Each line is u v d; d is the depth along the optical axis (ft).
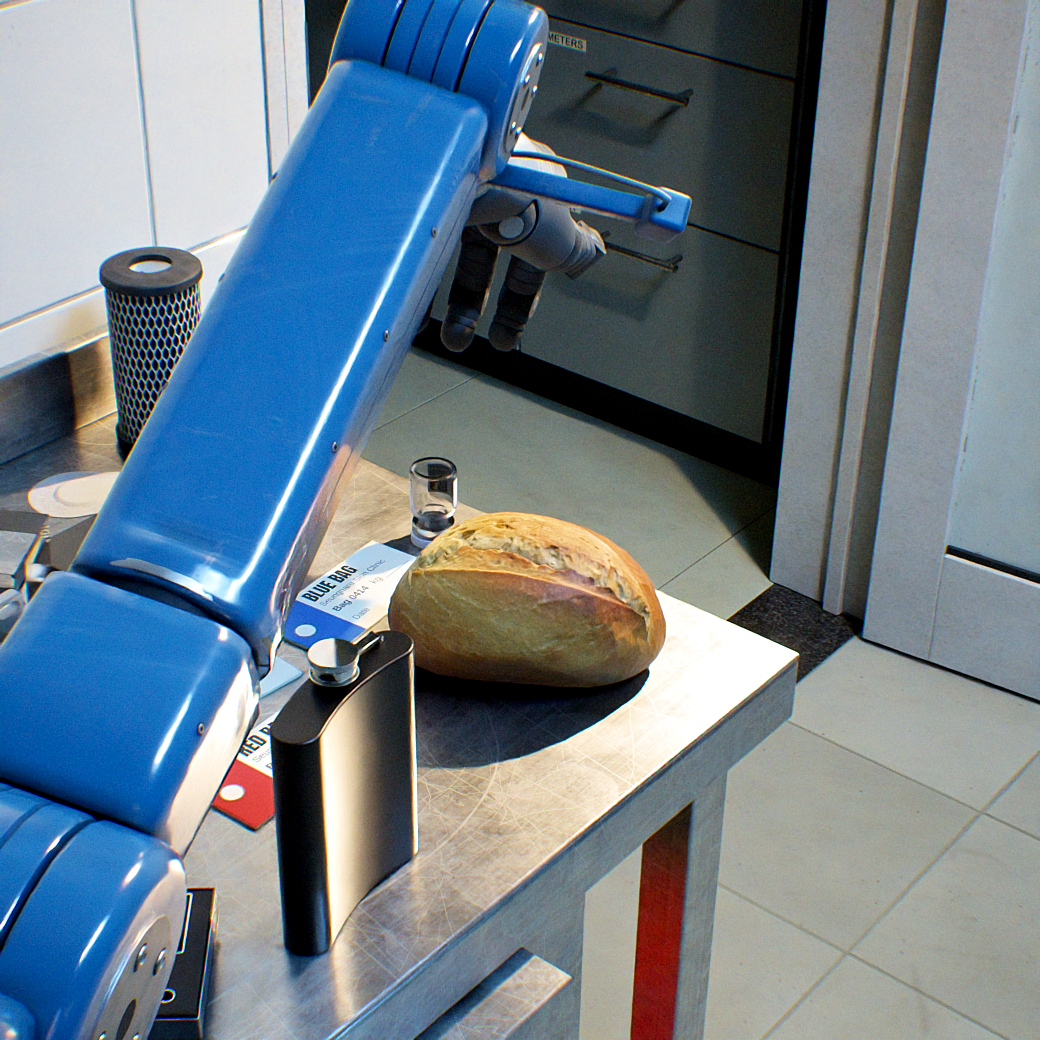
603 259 9.203
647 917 3.879
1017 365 7.308
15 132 3.885
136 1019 2.021
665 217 2.793
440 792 3.176
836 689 7.964
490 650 3.298
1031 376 7.295
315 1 9.749
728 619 8.390
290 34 4.379
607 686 3.432
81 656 2.114
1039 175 6.926
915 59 7.124
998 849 7.131
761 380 8.879
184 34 4.142
